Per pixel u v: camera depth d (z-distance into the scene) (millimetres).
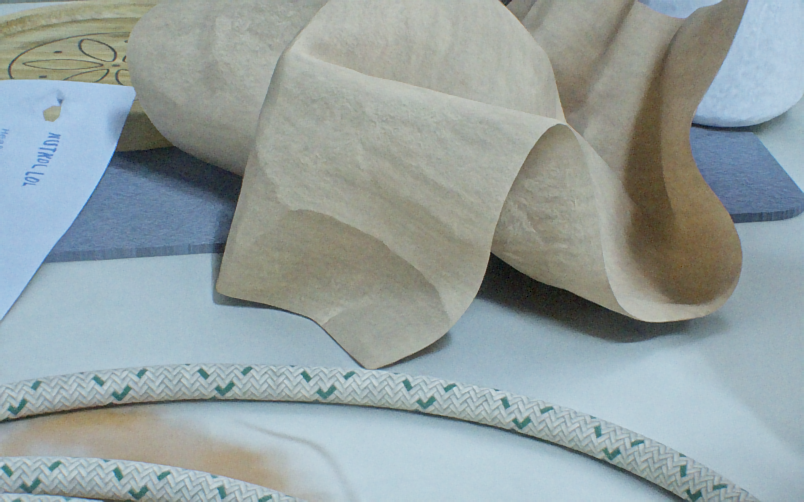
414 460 457
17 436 465
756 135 635
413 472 452
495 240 507
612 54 590
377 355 497
